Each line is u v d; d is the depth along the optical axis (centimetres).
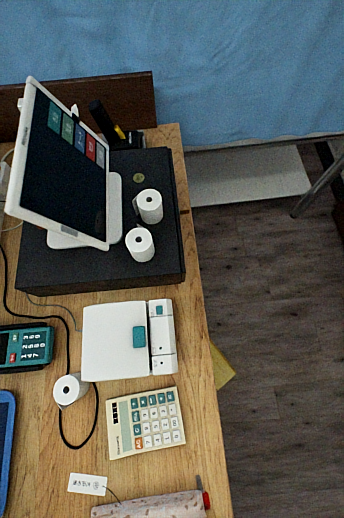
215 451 45.9
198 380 50.1
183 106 74.1
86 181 42.9
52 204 35.1
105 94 63.1
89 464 45.9
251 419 123.4
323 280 146.8
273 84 70.5
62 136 40.2
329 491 112.6
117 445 45.3
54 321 55.3
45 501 44.2
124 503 42.8
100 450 46.6
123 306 44.0
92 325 43.2
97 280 48.0
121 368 40.5
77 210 39.2
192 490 43.7
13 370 49.5
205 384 49.8
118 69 62.0
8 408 49.3
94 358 41.1
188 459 45.6
